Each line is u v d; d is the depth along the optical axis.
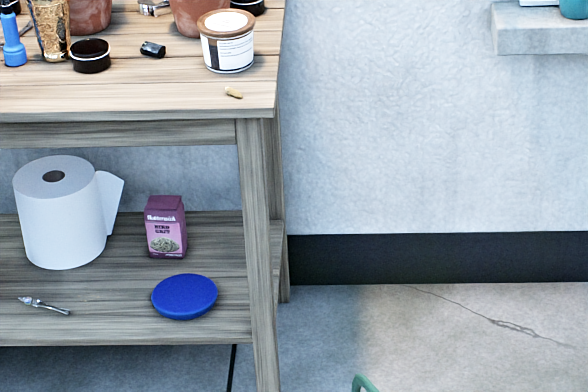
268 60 2.619
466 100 3.071
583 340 3.162
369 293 3.351
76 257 3.041
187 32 2.709
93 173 3.019
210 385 3.082
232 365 3.148
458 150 3.149
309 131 3.133
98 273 3.031
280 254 3.068
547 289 3.335
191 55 2.651
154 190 3.245
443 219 3.264
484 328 3.215
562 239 3.281
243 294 2.942
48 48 2.623
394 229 3.286
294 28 2.980
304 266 3.357
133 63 2.632
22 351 3.215
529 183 3.195
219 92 2.515
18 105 2.505
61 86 2.562
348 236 3.299
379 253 3.325
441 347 3.162
